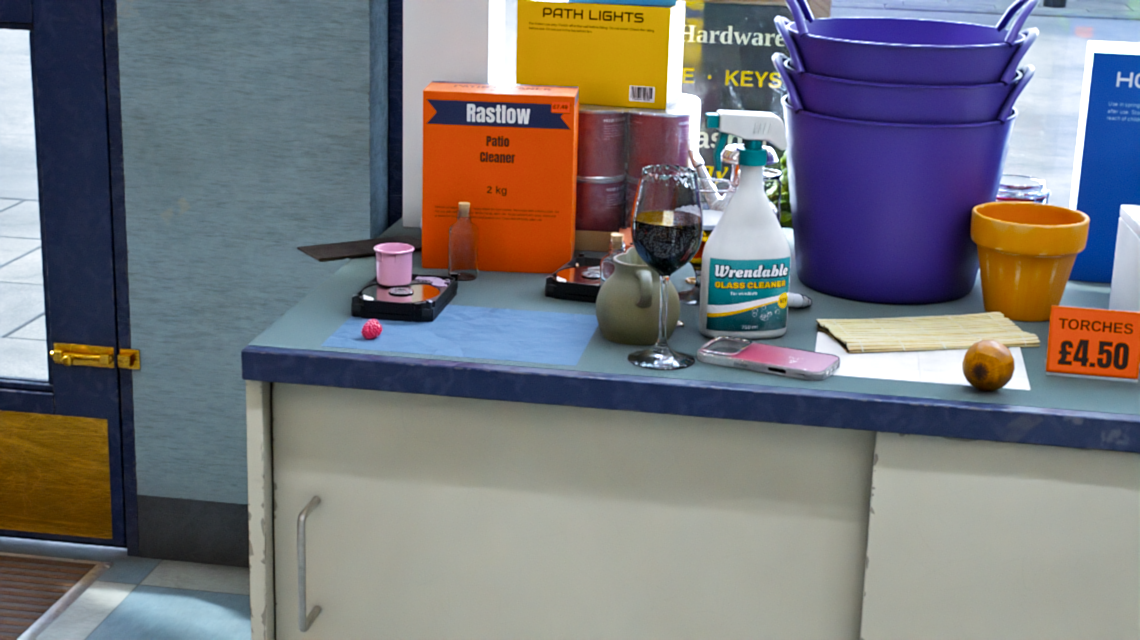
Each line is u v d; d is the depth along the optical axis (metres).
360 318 2.167
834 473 1.993
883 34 2.461
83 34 2.713
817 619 2.043
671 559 2.054
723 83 3.382
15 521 2.957
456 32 2.554
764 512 2.019
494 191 2.376
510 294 2.295
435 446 2.065
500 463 2.057
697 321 2.199
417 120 2.597
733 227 2.091
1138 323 2.009
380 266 2.220
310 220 2.733
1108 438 1.891
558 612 2.095
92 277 2.818
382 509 2.097
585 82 2.515
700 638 2.074
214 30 2.678
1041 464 1.927
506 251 2.397
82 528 2.940
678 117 2.476
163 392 2.852
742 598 2.052
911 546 1.976
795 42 2.286
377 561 2.116
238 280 2.779
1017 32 2.217
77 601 2.773
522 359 2.025
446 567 2.104
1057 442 1.902
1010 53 2.233
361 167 2.697
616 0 2.486
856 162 2.237
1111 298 2.283
